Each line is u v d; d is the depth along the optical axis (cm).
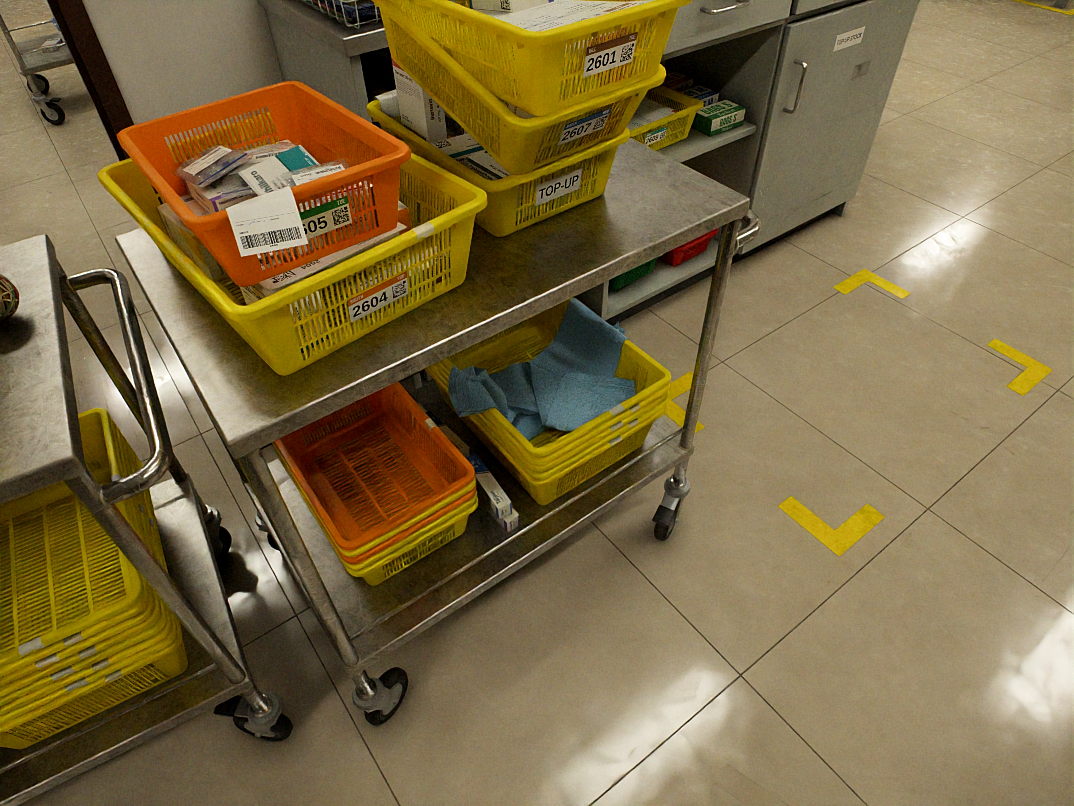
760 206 193.1
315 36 107.9
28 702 83.4
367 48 102.7
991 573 135.3
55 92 332.0
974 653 124.0
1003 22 372.4
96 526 102.9
